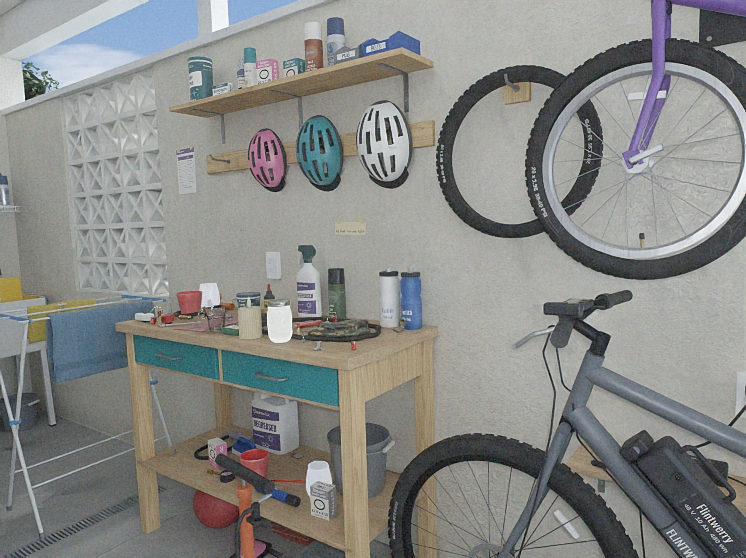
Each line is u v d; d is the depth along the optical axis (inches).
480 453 55.36
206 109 91.53
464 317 71.95
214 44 95.40
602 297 53.84
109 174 123.63
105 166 122.81
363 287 81.39
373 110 71.74
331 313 80.81
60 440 129.93
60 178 133.24
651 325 58.75
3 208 139.19
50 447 125.89
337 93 80.58
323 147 81.82
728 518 42.36
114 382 127.80
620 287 60.21
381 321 75.05
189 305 89.23
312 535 65.63
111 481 107.79
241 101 86.54
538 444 67.67
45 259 142.47
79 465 115.67
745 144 42.31
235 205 96.43
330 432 77.26
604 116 59.41
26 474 89.75
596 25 58.96
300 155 79.35
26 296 141.57
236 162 93.98
